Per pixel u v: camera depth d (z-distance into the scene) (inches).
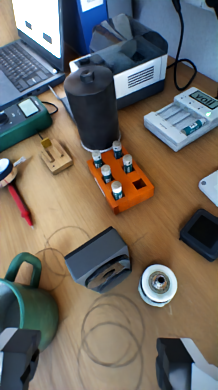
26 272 11.37
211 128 14.52
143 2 20.50
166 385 2.89
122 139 15.62
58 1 16.28
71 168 14.83
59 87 20.57
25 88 19.83
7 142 16.33
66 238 12.08
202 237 10.34
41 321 8.00
